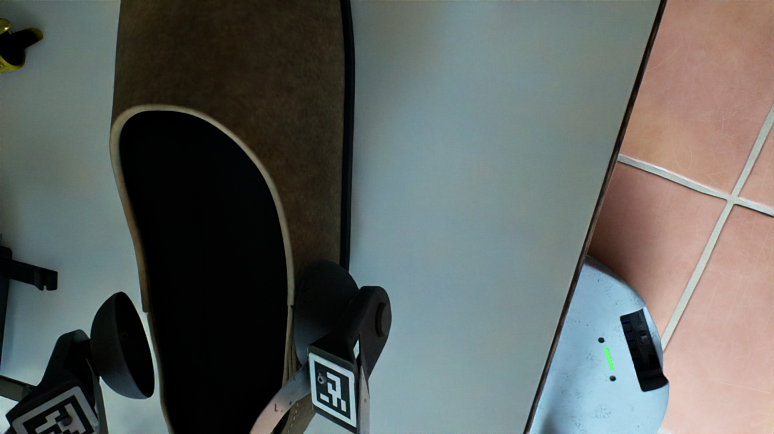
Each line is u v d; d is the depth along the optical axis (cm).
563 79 20.3
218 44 16.2
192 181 22.6
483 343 21.7
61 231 25.6
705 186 86.5
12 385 24.8
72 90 24.9
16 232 26.2
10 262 24.3
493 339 21.6
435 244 21.8
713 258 87.0
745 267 86.1
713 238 87.0
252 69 16.5
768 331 86.1
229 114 15.7
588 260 77.8
